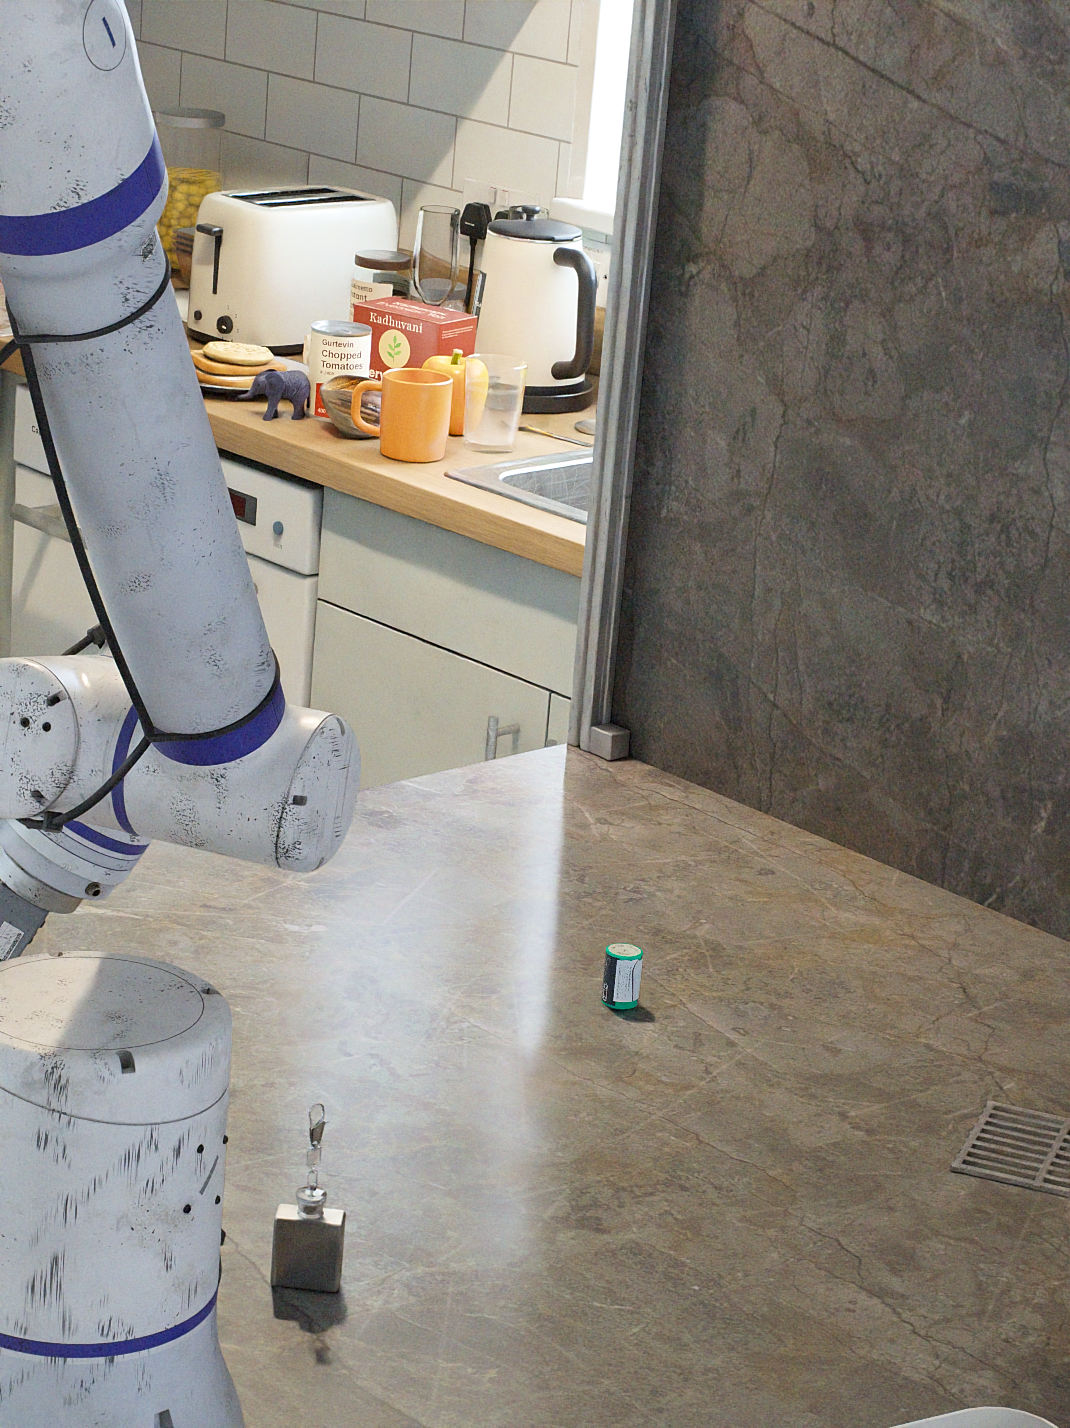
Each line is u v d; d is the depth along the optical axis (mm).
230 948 2690
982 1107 2517
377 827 2983
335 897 2814
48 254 1671
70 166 1636
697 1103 2481
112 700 2039
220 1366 1872
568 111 4328
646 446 3143
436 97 4504
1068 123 2720
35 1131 1745
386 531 3813
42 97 1602
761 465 3036
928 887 2954
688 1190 2342
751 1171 2379
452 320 4028
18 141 1617
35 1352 1785
